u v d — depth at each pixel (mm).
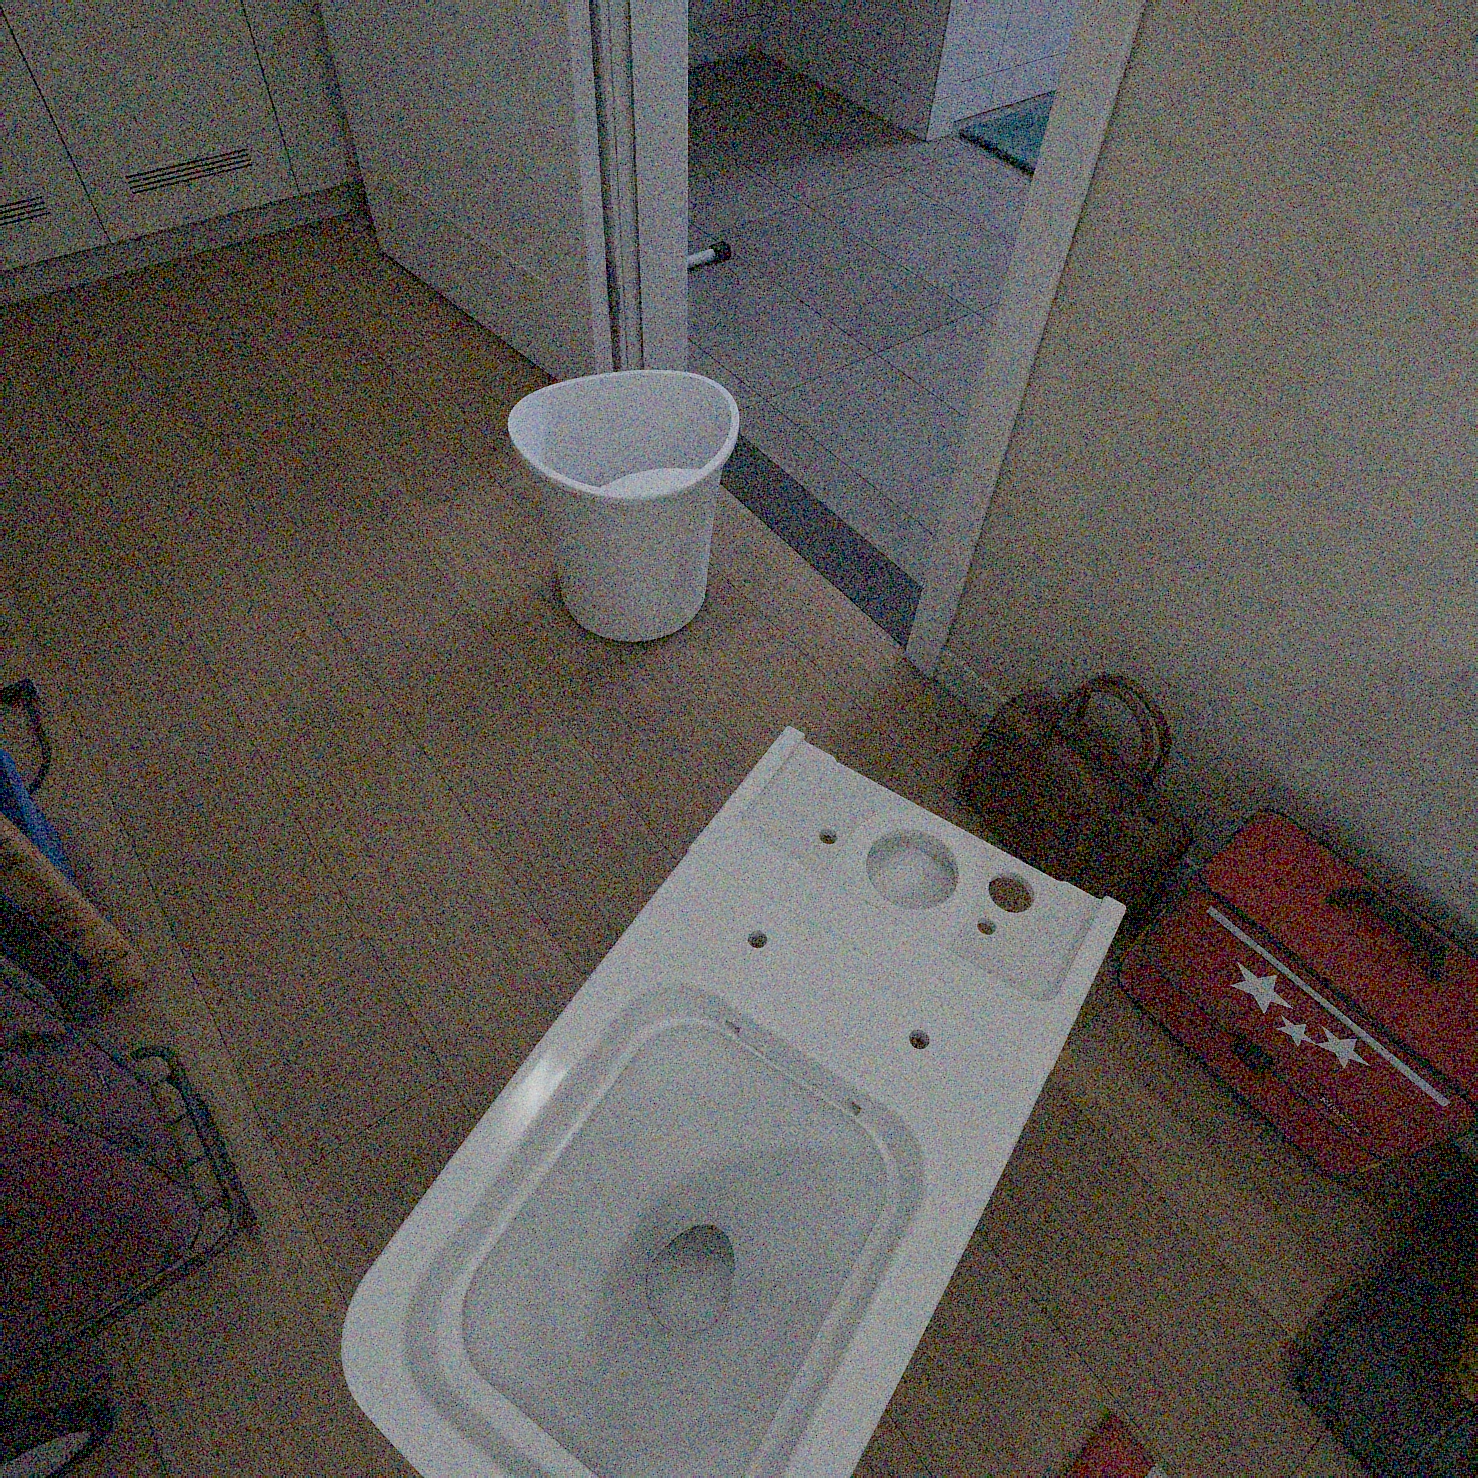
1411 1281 1062
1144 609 1156
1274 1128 1144
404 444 1841
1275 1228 1091
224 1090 1131
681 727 1472
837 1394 645
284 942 1242
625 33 1459
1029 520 1236
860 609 1635
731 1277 990
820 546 1720
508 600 1613
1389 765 998
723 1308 952
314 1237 1045
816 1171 846
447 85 1699
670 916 845
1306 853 1040
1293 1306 1046
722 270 2266
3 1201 690
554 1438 664
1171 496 1054
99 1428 890
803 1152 852
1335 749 1039
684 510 1369
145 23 1858
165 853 1310
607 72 1484
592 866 1326
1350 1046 967
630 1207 904
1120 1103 1166
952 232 2421
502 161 1701
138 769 1387
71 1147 733
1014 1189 1104
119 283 2126
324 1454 936
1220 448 983
